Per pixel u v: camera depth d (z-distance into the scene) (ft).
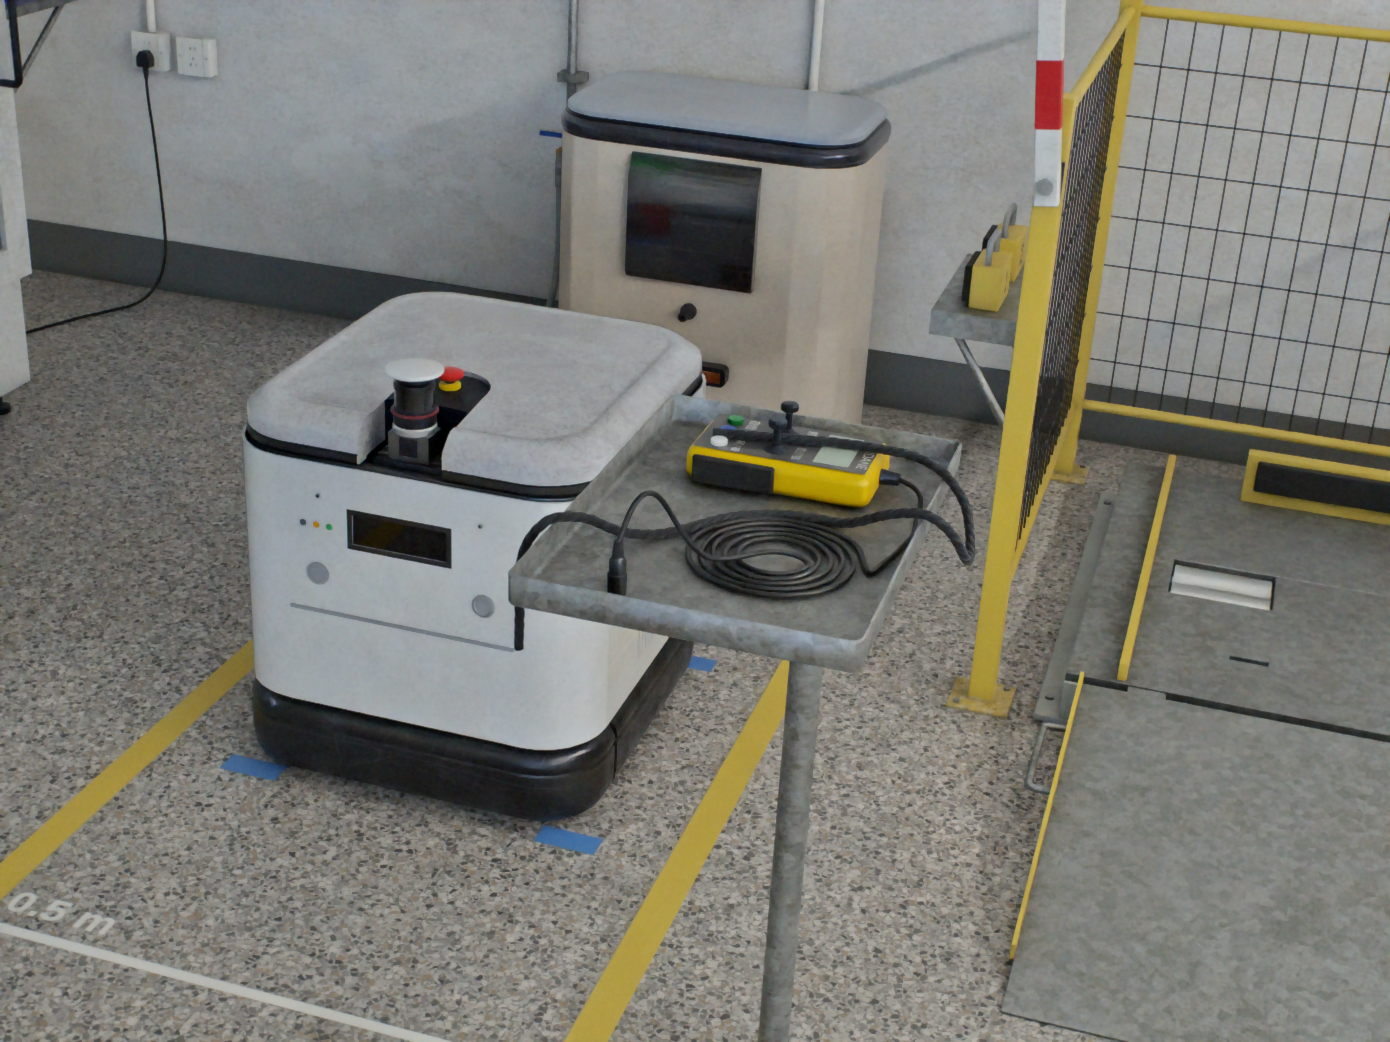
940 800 9.475
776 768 9.662
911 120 13.285
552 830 9.070
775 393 12.472
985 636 10.166
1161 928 8.474
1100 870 8.794
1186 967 8.271
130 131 15.229
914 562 11.862
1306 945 8.399
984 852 9.091
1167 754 9.538
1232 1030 7.962
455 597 8.594
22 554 11.353
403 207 14.757
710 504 5.829
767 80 13.483
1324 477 11.994
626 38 13.676
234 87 14.790
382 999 7.922
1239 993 8.144
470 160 14.427
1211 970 8.258
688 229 12.112
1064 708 10.138
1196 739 9.646
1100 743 9.604
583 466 8.294
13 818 8.941
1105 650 10.376
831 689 10.403
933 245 13.593
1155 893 8.668
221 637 10.578
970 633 11.062
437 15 14.045
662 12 13.519
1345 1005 8.095
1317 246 12.789
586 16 13.701
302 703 9.139
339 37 14.353
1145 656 10.338
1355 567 11.472
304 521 8.674
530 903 8.557
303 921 8.359
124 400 13.561
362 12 14.216
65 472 12.422
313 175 14.885
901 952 8.376
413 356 9.096
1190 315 13.233
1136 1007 8.064
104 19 14.900
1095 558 11.953
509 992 8.002
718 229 12.051
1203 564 11.418
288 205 15.059
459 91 14.231
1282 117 12.531
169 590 11.040
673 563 5.455
